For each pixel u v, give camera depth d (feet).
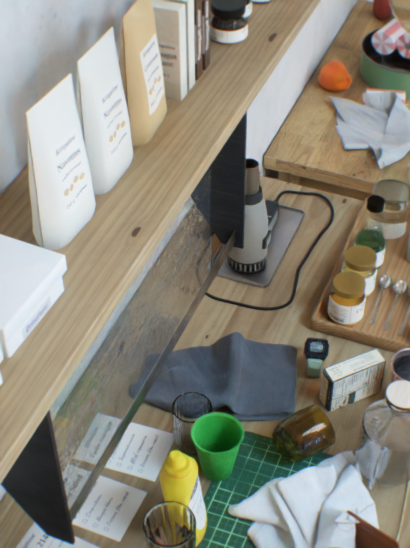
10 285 3.636
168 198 4.261
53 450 3.939
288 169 8.188
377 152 8.147
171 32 4.547
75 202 3.980
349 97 8.809
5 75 4.078
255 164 6.263
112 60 4.052
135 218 4.169
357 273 6.233
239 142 5.343
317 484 5.383
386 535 4.955
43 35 4.283
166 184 4.330
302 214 7.119
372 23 9.780
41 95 4.419
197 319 6.406
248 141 7.721
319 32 8.974
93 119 4.035
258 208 6.351
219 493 5.435
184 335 6.307
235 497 5.415
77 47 4.618
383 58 9.083
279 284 6.628
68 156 3.864
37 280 3.653
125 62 4.397
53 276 3.708
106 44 3.996
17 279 3.658
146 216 4.177
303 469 5.394
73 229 4.023
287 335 6.296
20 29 4.086
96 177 4.223
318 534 5.115
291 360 6.066
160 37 4.589
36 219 3.963
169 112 4.726
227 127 4.639
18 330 3.612
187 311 5.313
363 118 8.464
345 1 9.660
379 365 5.744
